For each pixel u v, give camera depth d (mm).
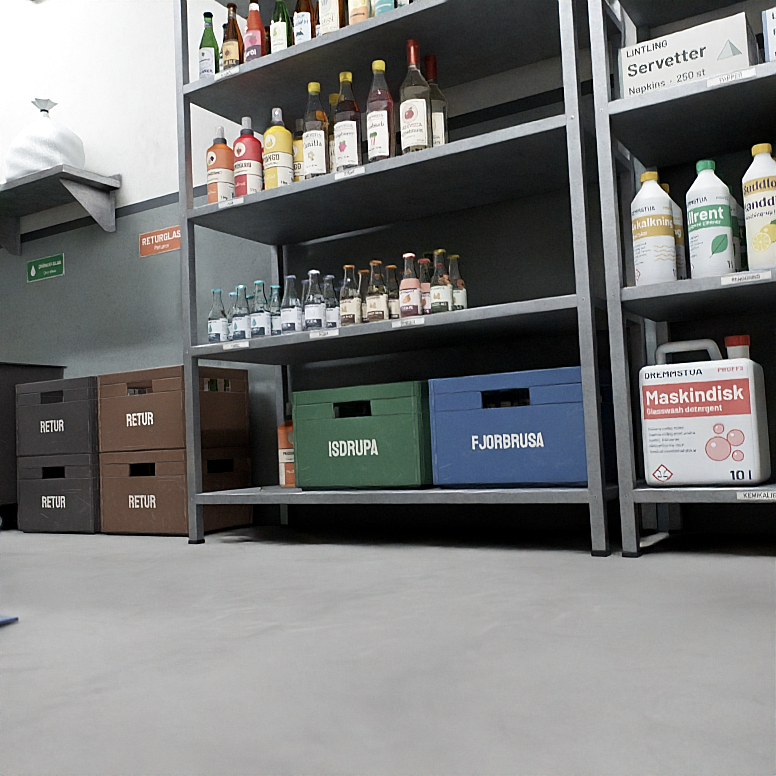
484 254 2407
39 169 3115
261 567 1818
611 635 1059
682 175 2124
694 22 2121
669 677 867
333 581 1585
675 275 1750
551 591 1379
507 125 2382
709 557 1667
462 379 1995
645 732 711
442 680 894
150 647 1110
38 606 1461
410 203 2349
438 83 2431
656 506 2132
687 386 1696
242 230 2554
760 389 1706
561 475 1863
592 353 1767
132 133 3197
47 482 2889
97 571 1875
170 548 2266
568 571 1575
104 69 3293
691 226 1720
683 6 2055
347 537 2337
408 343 2302
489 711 785
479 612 1238
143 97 3172
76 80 3380
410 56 2099
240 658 1029
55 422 2878
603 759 656
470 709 793
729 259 1687
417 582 1529
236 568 1821
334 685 894
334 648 1058
